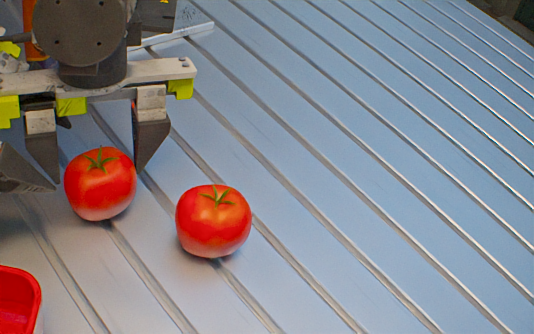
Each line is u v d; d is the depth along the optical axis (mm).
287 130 630
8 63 424
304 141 615
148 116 448
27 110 418
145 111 447
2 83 403
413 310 488
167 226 493
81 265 446
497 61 848
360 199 565
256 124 614
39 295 355
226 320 439
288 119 631
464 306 492
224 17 763
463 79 780
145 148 468
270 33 756
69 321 408
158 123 451
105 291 434
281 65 705
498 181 639
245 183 549
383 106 687
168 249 476
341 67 730
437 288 502
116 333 410
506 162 661
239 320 441
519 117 743
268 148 591
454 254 536
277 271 483
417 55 805
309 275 489
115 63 410
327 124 639
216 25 759
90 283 436
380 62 761
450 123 693
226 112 619
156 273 457
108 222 490
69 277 442
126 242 473
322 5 847
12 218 462
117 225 483
